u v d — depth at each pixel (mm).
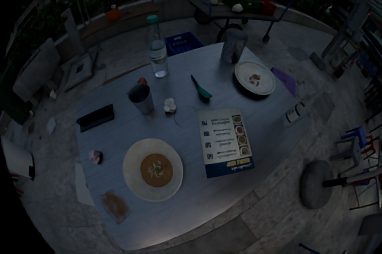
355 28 840
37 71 379
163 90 439
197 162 343
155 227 223
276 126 441
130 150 267
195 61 533
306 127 463
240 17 1163
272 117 458
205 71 513
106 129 330
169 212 257
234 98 470
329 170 781
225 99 462
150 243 189
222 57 565
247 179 337
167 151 304
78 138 281
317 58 1753
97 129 320
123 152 311
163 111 401
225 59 558
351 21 846
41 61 382
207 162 345
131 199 250
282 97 517
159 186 275
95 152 268
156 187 272
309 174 773
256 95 495
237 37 534
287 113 419
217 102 450
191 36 1263
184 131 381
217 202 293
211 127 399
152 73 468
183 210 268
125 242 164
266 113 462
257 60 612
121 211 220
